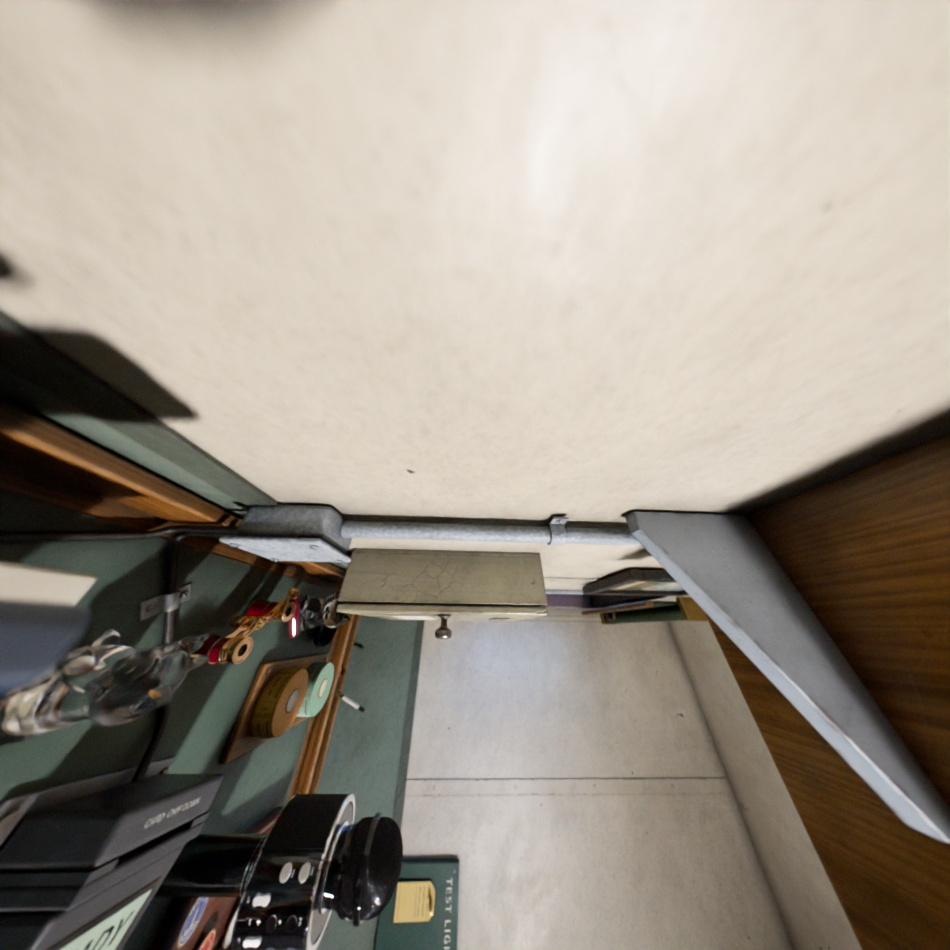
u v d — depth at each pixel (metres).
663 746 0.885
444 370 0.108
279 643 0.369
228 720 0.292
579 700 0.947
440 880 0.697
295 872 0.207
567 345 0.098
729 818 0.797
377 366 0.107
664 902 0.702
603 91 0.052
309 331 0.095
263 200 0.066
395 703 0.918
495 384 0.114
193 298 0.086
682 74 0.050
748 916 0.696
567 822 0.777
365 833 0.236
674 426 0.136
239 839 0.236
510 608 0.313
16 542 0.148
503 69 0.050
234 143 0.058
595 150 0.058
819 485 0.182
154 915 0.226
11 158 0.060
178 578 0.236
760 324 0.091
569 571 0.466
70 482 0.166
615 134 0.056
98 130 0.057
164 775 0.215
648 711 0.938
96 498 0.183
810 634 0.173
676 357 0.102
